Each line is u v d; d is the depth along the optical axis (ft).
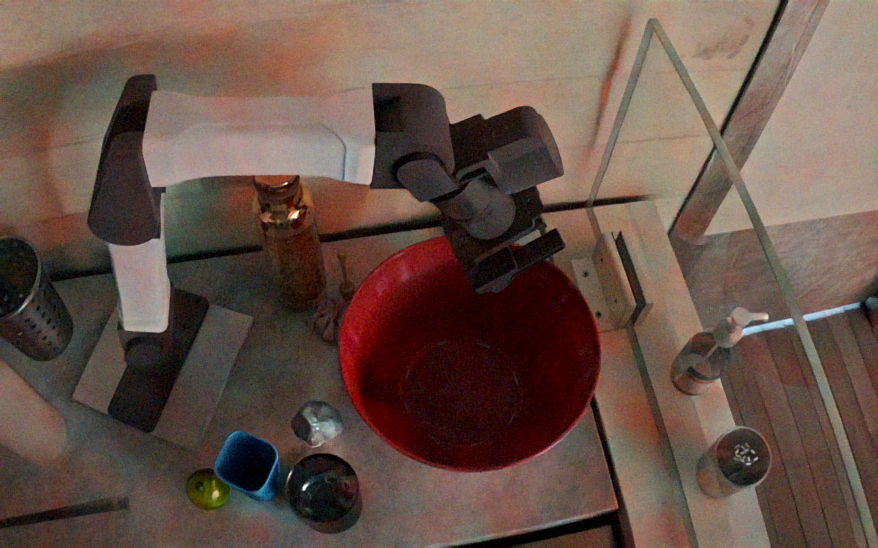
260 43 2.346
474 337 3.122
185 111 1.765
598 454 2.909
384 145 1.807
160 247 2.199
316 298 3.131
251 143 1.781
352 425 2.924
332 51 2.451
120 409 2.814
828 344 6.582
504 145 1.942
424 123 1.859
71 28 2.067
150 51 2.251
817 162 4.149
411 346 3.060
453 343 3.117
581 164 3.319
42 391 2.884
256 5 2.203
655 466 2.888
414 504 2.770
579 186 3.473
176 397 2.897
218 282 3.224
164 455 2.795
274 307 3.177
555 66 2.726
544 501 2.799
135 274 2.238
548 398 2.874
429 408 2.964
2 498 2.608
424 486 2.810
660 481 2.855
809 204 4.609
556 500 2.803
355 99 1.868
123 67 2.277
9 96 2.225
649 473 2.872
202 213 3.080
